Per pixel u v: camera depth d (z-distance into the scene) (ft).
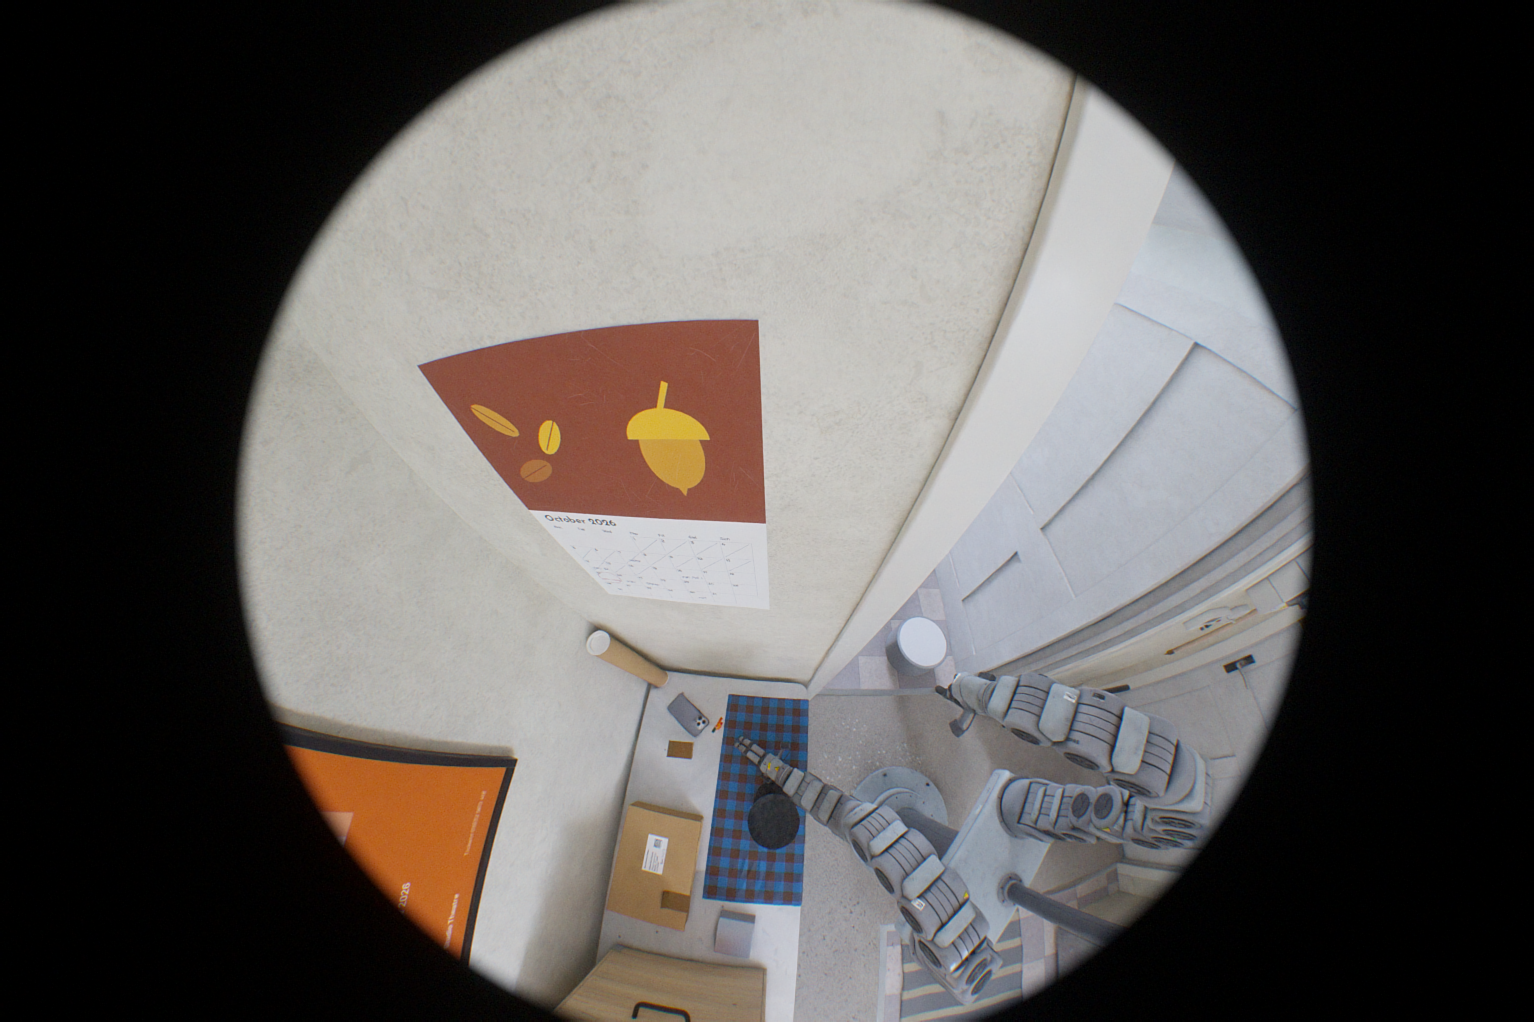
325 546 0.541
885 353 0.532
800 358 0.555
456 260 0.371
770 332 0.519
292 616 0.417
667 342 0.531
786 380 0.595
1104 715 0.782
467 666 1.101
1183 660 2.758
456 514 1.080
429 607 0.939
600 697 2.249
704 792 2.461
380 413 0.642
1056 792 1.586
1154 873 1.838
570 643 1.916
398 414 0.652
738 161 0.310
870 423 0.660
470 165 0.254
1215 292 1.990
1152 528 2.013
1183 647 2.609
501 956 0.690
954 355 0.515
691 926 1.648
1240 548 1.203
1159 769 0.571
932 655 4.809
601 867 1.862
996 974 1.884
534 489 0.903
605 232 0.380
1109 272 0.306
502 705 1.279
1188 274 2.321
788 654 2.369
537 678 1.570
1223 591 1.308
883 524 0.948
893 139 0.270
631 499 0.908
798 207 0.357
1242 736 1.609
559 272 0.424
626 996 0.922
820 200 0.347
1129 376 2.215
